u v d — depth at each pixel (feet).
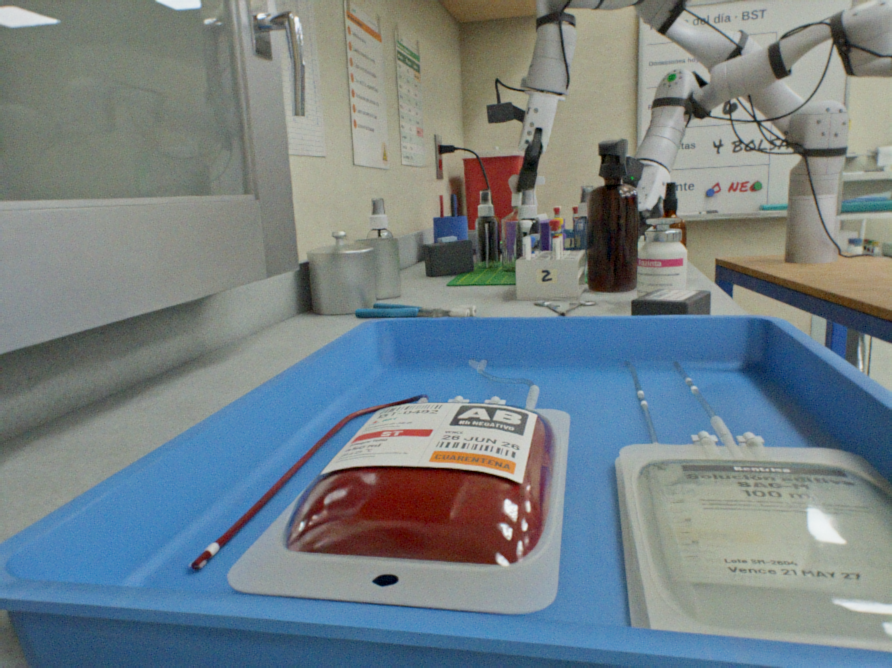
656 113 4.373
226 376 2.105
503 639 0.587
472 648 0.594
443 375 1.960
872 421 1.173
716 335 1.903
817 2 6.314
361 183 4.187
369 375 1.965
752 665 0.546
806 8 6.341
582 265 3.558
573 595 0.882
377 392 1.823
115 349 1.985
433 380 1.913
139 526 0.980
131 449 1.516
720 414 1.530
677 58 6.653
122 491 0.953
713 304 2.919
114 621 0.705
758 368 1.858
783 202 6.708
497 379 1.892
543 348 2.005
